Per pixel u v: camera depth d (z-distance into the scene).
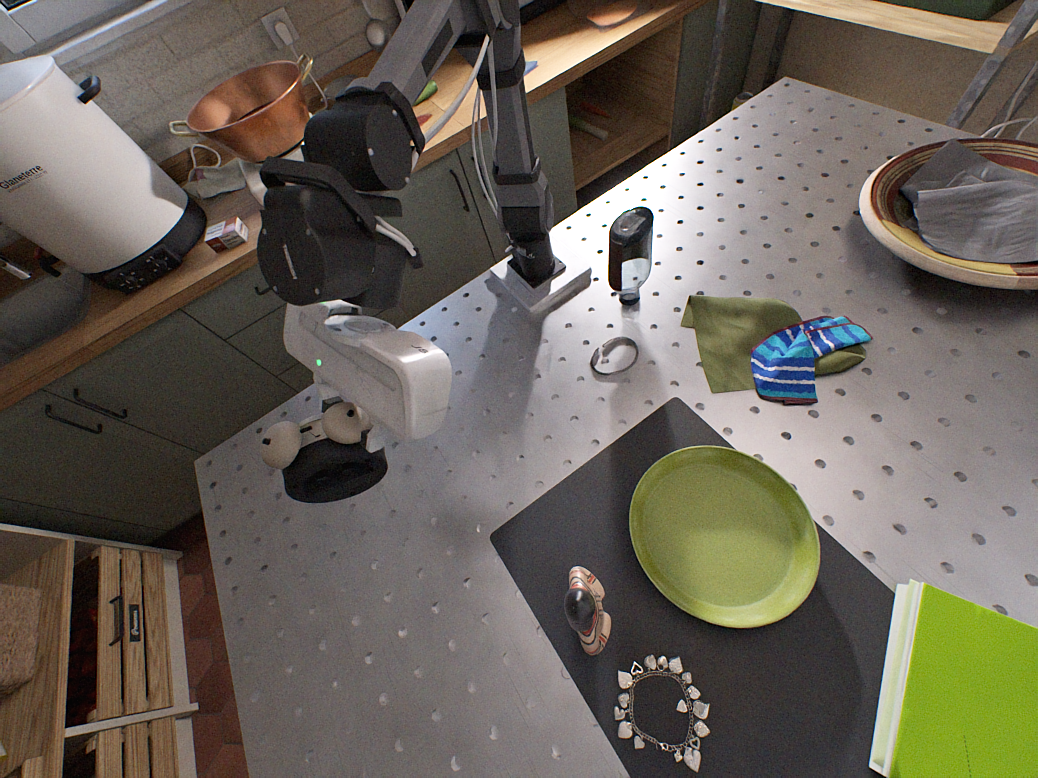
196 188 1.316
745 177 0.804
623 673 0.460
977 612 0.393
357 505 0.637
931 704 0.370
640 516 0.528
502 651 0.499
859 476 0.509
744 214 0.758
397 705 0.495
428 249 1.401
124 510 1.482
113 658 1.267
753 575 0.476
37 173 0.876
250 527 0.658
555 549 0.541
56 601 1.244
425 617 0.537
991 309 0.575
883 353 0.577
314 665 0.537
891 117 0.799
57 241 0.981
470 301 0.799
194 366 1.250
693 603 0.469
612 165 1.599
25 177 0.870
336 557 0.615
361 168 0.290
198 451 1.482
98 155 0.943
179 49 1.194
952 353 0.567
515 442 0.632
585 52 1.230
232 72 1.284
